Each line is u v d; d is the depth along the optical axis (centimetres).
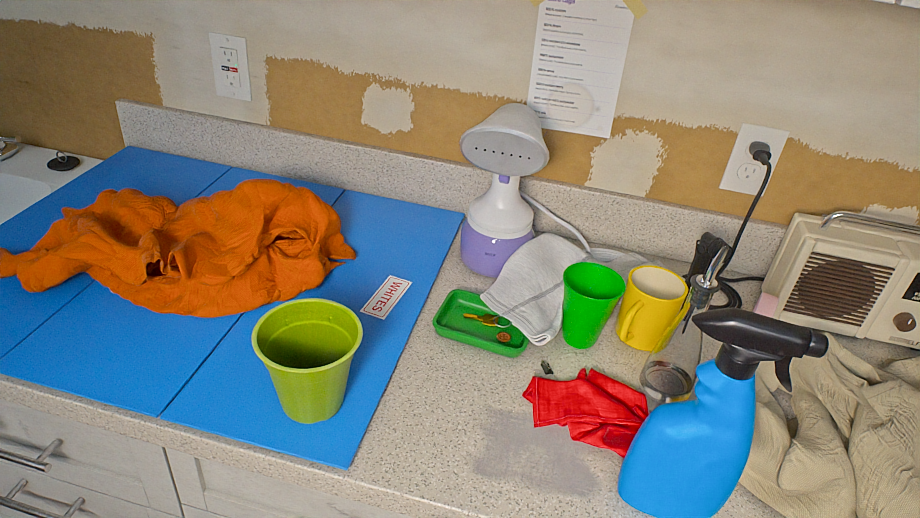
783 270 94.7
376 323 87.1
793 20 86.5
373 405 75.0
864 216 88.5
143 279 79.2
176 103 118.2
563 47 95.9
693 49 91.7
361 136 112.7
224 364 78.2
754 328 53.0
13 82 124.7
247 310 85.5
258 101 113.8
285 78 110.0
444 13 97.4
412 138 110.6
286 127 115.4
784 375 54.8
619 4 90.7
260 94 112.9
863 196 97.3
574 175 107.1
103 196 93.1
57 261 81.6
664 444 61.7
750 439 59.1
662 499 65.3
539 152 82.1
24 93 125.5
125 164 117.0
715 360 57.2
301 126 114.5
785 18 86.6
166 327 82.6
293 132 114.3
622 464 68.4
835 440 67.3
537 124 88.2
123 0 109.0
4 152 124.0
